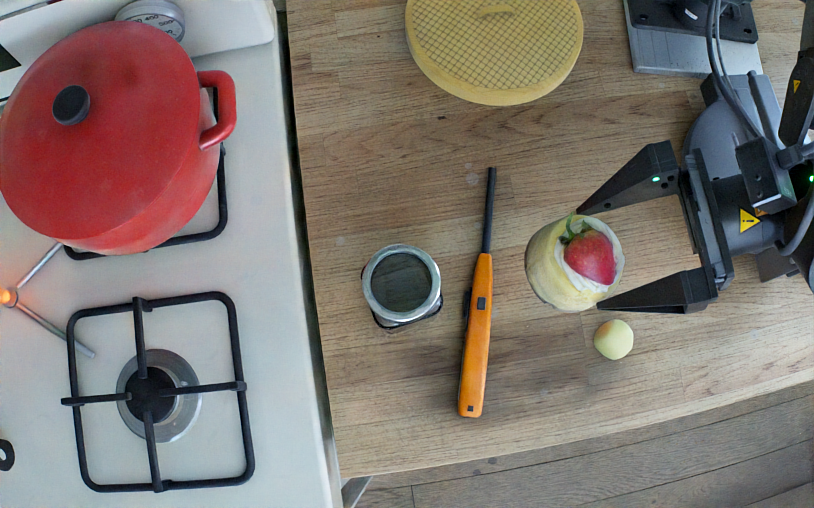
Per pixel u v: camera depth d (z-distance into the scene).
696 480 1.526
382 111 0.784
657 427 1.563
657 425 1.564
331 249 0.744
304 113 0.784
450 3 0.706
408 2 0.713
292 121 0.866
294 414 0.698
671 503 1.514
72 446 0.687
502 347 0.717
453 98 0.787
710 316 0.721
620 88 0.791
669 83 0.793
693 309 0.484
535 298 0.729
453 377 0.710
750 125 0.482
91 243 0.606
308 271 0.818
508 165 0.766
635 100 0.787
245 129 0.777
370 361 0.715
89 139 0.584
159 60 0.616
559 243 0.518
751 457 1.535
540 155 0.769
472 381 0.689
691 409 0.696
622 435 1.560
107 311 0.710
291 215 0.754
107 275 0.736
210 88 0.792
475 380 0.689
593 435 0.692
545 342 0.717
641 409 0.698
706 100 0.764
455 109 0.784
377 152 0.771
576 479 1.537
